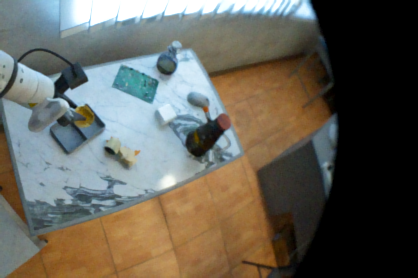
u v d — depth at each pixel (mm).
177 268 1329
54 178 843
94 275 1349
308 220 918
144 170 846
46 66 1233
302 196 1009
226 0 904
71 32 941
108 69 1006
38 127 507
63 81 537
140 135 896
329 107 1748
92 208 802
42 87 490
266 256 1260
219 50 1500
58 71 1299
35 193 824
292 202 1113
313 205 886
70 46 1141
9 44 1021
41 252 1415
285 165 1197
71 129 904
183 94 960
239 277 1233
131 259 1379
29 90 466
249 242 1335
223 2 914
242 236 1363
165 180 829
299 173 1050
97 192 822
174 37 1256
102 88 971
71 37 1085
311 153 928
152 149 874
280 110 1757
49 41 1073
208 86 976
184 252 1369
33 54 1124
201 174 831
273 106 1774
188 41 1320
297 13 1047
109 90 968
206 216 1453
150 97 944
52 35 1043
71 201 812
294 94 1833
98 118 899
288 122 1705
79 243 1434
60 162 864
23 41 1029
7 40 996
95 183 834
